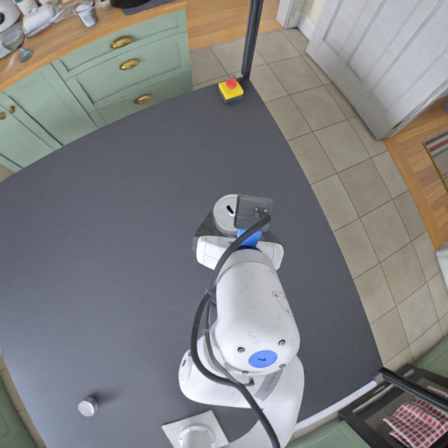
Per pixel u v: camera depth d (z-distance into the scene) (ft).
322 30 5.076
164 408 2.529
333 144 5.606
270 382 0.809
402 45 3.518
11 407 4.355
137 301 2.746
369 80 4.808
